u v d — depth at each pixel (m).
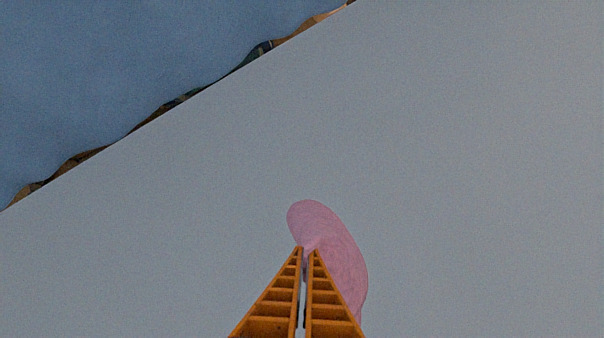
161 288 0.702
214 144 0.773
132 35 0.616
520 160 0.668
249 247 0.699
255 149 0.756
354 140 0.728
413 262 0.646
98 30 0.577
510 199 0.651
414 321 0.618
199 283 0.693
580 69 0.699
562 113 0.680
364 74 0.767
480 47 0.744
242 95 0.797
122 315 0.698
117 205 0.767
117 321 0.696
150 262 0.720
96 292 0.719
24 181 0.798
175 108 0.814
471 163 0.680
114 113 0.750
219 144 0.772
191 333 0.669
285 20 0.777
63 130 0.714
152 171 0.778
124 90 0.719
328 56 0.792
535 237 0.627
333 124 0.745
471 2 0.777
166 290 0.699
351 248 0.260
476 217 0.651
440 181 0.679
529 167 0.662
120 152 0.804
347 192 0.700
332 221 0.283
